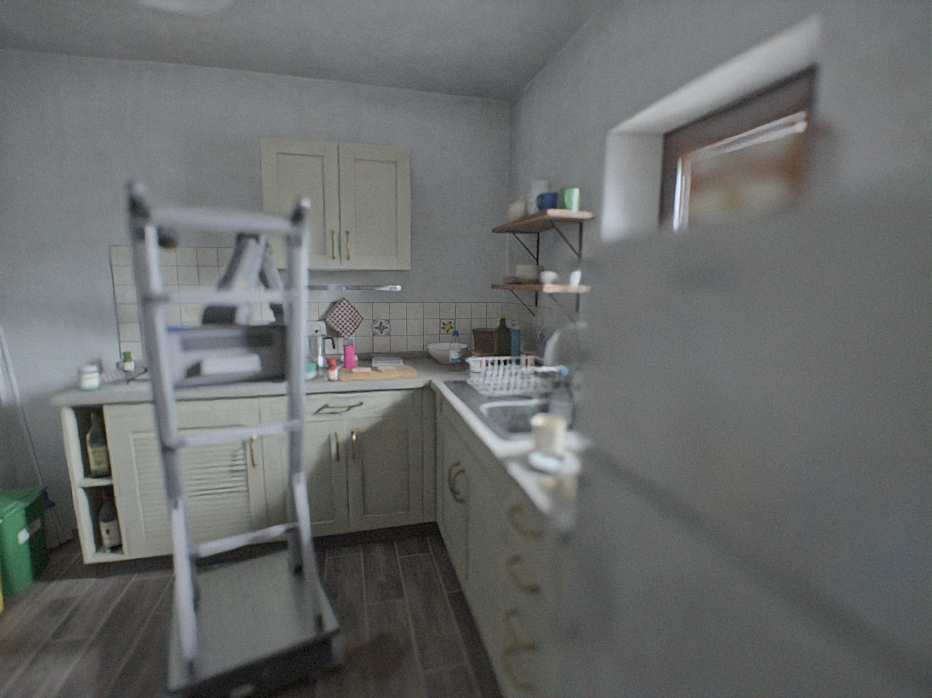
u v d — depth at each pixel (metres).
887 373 0.322
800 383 0.389
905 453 0.311
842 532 0.355
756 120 1.297
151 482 1.915
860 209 0.335
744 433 0.448
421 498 2.276
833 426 0.362
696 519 0.516
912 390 0.306
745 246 0.439
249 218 1.174
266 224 1.198
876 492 0.330
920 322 0.301
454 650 1.634
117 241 2.218
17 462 2.237
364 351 2.643
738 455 0.456
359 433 2.135
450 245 2.694
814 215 0.371
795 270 0.390
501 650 1.331
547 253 2.252
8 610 1.741
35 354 2.191
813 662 0.379
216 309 1.390
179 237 1.282
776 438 0.413
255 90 2.281
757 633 0.435
